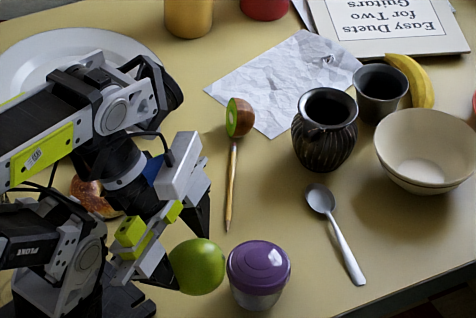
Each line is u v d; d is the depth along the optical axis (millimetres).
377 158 1691
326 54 1820
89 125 1223
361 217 1606
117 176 1323
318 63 1816
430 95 1752
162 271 1356
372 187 1648
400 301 1536
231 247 1554
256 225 1585
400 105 1775
